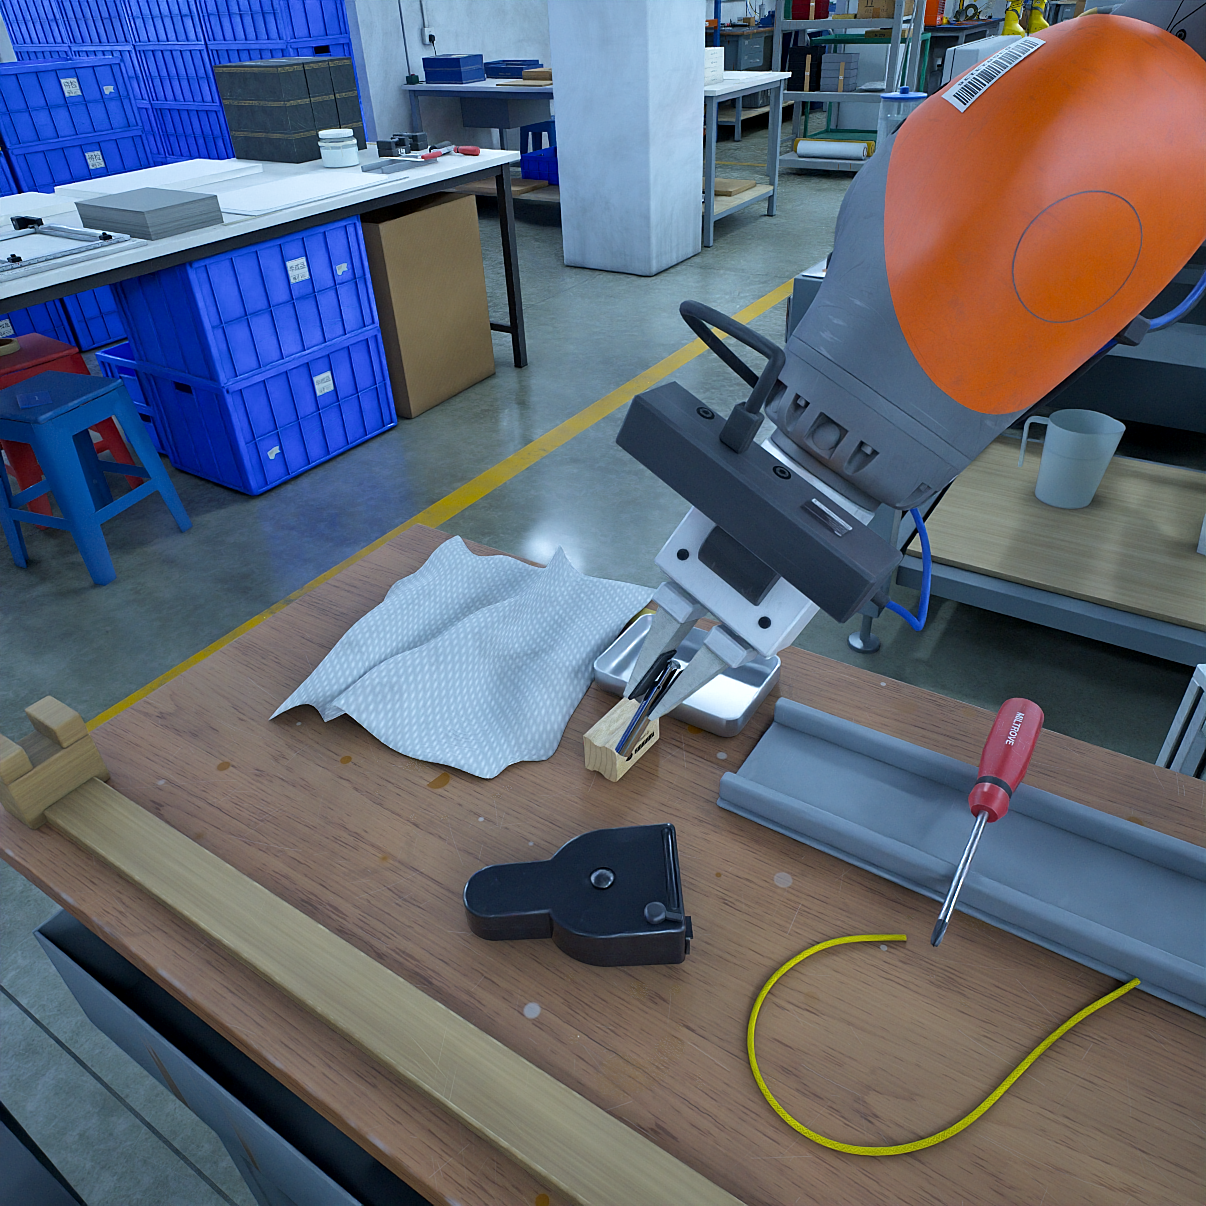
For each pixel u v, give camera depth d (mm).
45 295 2064
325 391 2876
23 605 2331
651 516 2575
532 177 5894
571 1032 493
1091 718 1819
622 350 3730
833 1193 422
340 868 591
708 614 2170
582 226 4684
